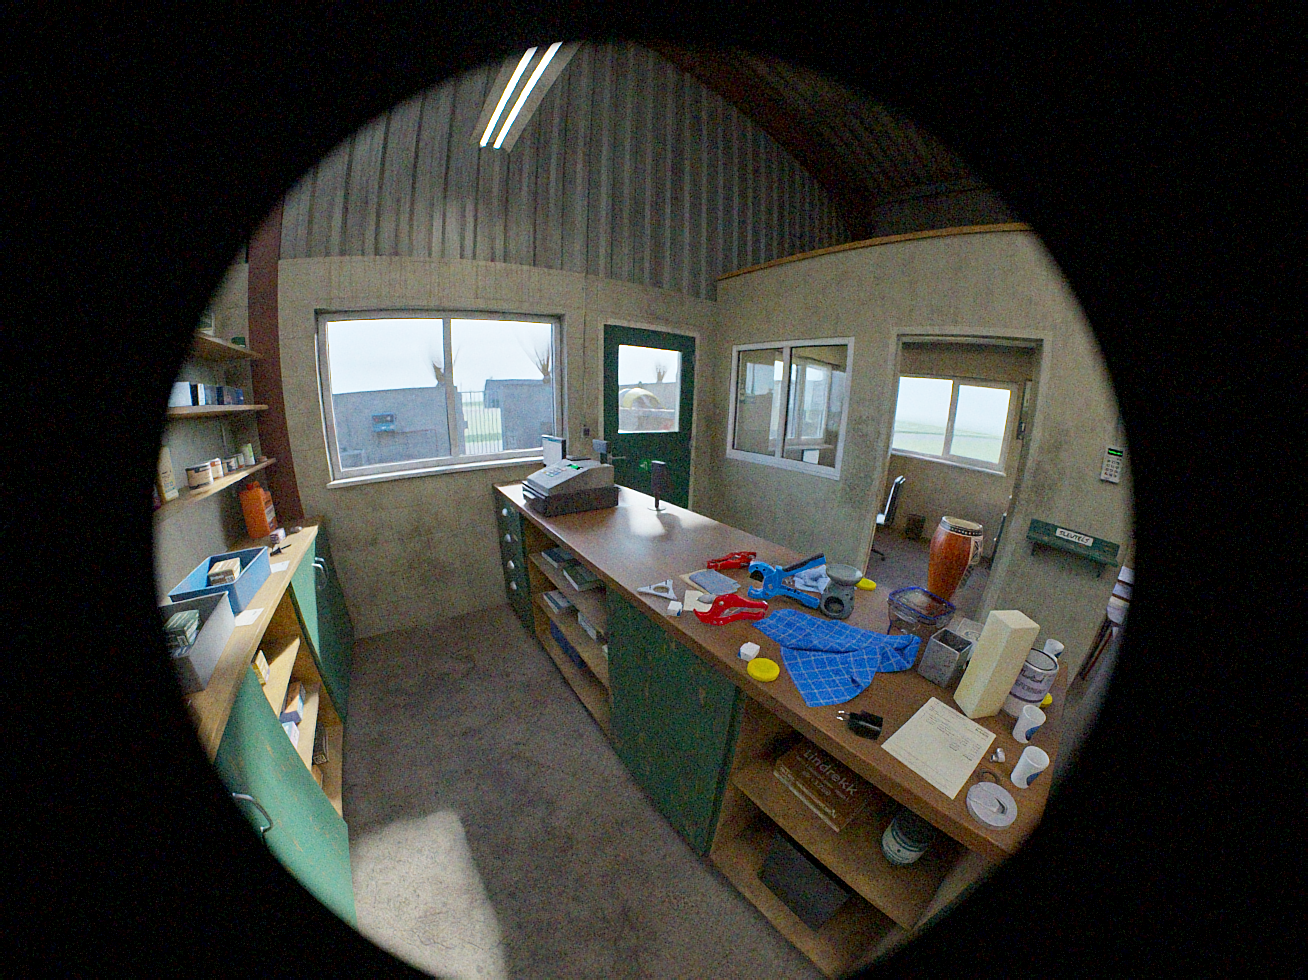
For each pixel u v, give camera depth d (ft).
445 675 6.598
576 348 8.441
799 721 2.102
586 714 5.951
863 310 6.940
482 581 8.773
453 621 8.365
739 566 4.076
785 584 3.751
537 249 7.285
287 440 5.646
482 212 6.388
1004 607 5.639
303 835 2.265
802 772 2.765
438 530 7.861
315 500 6.230
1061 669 2.130
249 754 1.992
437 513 7.752
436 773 4.583
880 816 2.454
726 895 3.252
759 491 10.409
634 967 2.534
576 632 6.100
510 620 8.557
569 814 4.231
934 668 2.237
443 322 6.985
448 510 7.874
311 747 3.434
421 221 5.825
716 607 2.978
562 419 9.132
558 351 8.585
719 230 9.619
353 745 4.755
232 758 1.744
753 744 2.998
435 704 5.867
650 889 3.348
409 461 7.513
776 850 2.883
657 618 3.263
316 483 6.167
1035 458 4.871
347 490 6.556
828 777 2.690
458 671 6.743
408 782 4.358
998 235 4.340
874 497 7.661
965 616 8.533
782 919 2.712
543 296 7.633
